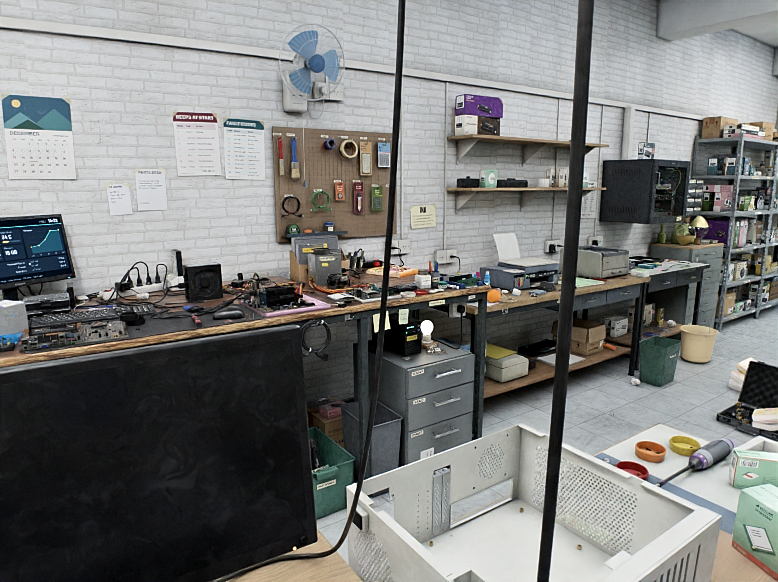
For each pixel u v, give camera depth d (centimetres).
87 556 49.5
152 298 226.8
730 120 499.3
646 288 395.8
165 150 243.2
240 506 57.4
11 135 208.8
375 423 261.0
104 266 236.9
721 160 499.2
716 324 535.0
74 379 48.0
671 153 486.1
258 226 274.9
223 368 55.4
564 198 409.0
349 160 295.8
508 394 360.0
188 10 238.1
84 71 219.4
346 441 253.5
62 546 48.3
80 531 49.1
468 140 331.0
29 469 46.5
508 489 246.7
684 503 74.2
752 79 556.6
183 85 242.7
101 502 49.9
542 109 379.0
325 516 227.1
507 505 101.5
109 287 239.6
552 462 26.1
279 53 239.2
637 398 350.5
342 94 285.7
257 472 58.2
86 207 228.8
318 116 283.2
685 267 421.6
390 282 261.6
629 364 392.4
